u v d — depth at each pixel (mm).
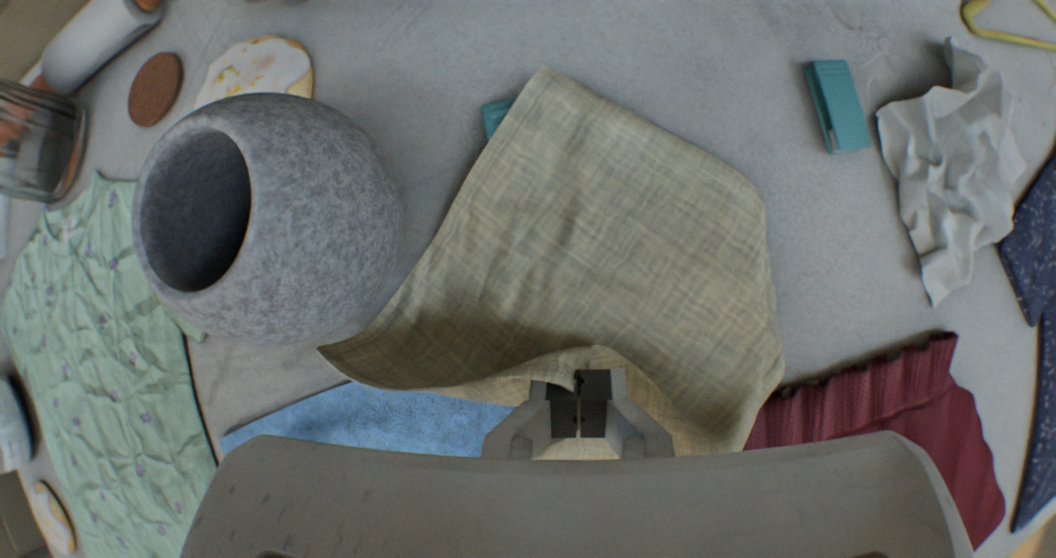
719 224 182
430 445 215
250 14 223
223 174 154
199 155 134
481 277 203
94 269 232
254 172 113
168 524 233
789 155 202
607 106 192
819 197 202
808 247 203
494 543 94
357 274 150
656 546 89
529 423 138
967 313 193
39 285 240
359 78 218
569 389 148
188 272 134
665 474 106
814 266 203
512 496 105
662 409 169
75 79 214
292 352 224
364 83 218
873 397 194
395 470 113
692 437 163
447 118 215
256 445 119
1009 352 190
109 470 237
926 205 180
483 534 96
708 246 183
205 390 230
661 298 186
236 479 108
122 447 234
